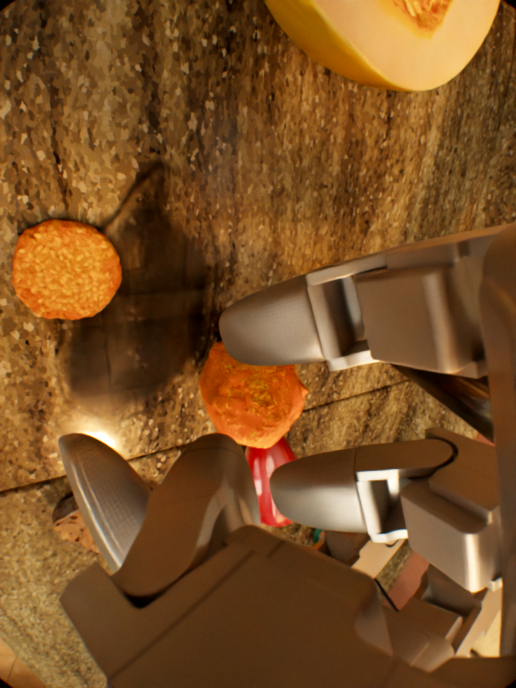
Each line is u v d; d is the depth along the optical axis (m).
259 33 0.173
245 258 0.232
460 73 0.247
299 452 0.362
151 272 0.205
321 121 0.214
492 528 0.074
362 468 0.101
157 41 0.154
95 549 0.262
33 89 0.140
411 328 0.069
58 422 0.218
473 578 0.076
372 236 0.278
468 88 0.258
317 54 0.147
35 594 0.273
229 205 0.210
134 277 0.201
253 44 0.175
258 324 0.096
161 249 0.202
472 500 0.077
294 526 0.430
